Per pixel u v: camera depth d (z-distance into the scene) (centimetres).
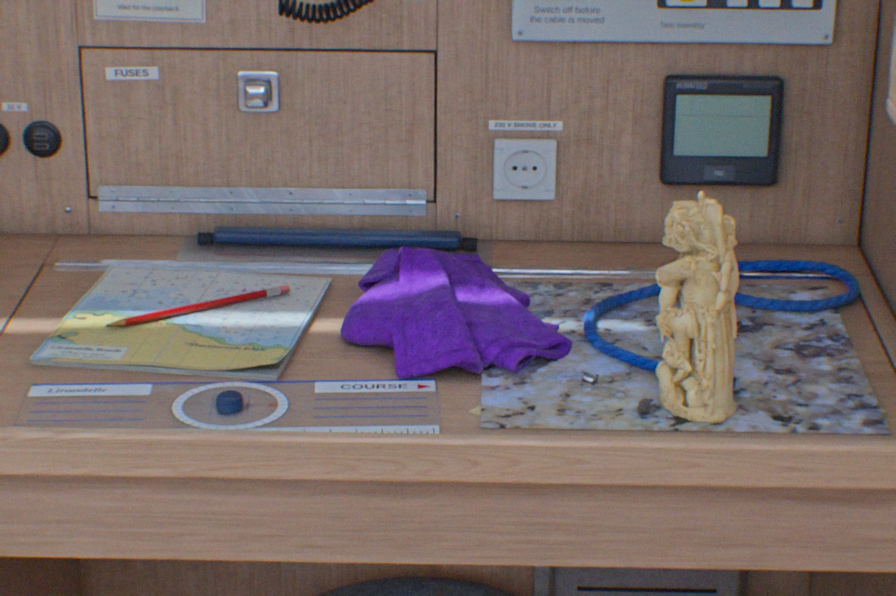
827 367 163.1
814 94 186.2
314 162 189.8
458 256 181.0
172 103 188.0
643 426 152.1
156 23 185.3
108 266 184.8
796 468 145.6
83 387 158.3
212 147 189.5
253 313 172.3
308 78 186.8
